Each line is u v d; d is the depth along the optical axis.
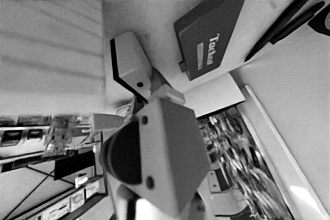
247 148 0.669
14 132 0.802
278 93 0.293
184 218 0.050
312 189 0.289
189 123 0.064
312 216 0.309
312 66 0.189
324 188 0.254
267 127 0.383
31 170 0.974
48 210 0.814
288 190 0.388
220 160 1.513
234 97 0.440
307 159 0.275
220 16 0.074
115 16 0.067
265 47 0.167
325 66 0.171
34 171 0.990
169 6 0.071
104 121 1.027
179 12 0.077
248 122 0.508
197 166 0.050
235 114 0.661
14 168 0.826
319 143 0.229
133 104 0.116
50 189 1.044
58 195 1.059
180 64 0.121
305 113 0.237
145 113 0.053
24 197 0.875
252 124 0.489
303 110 0.239
